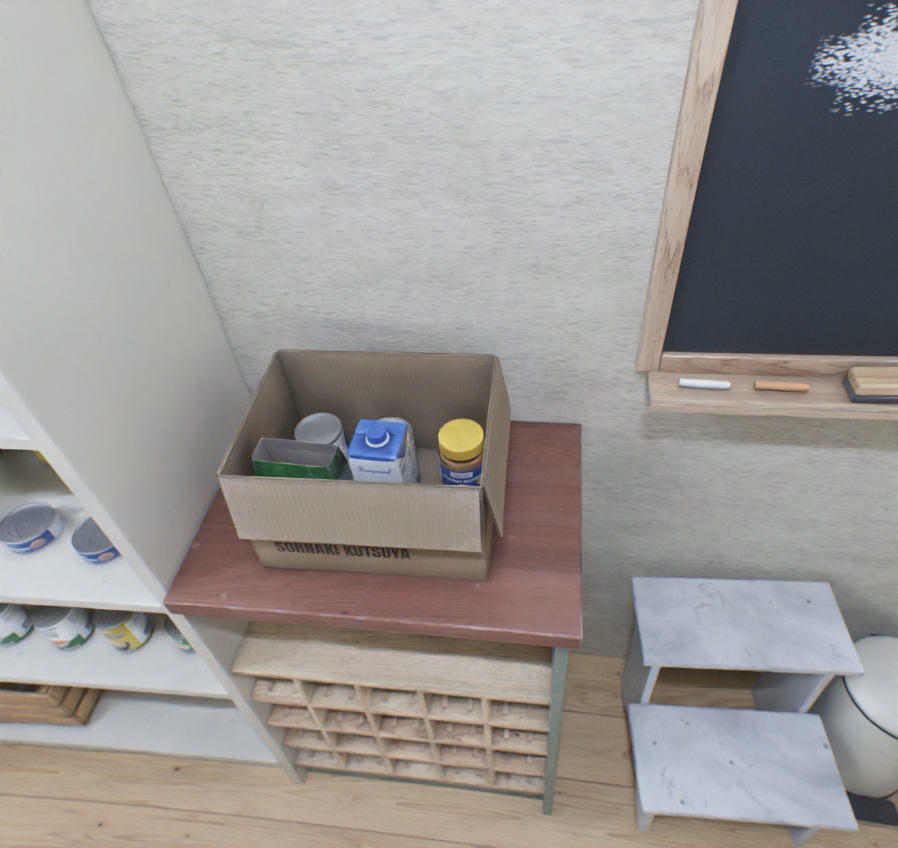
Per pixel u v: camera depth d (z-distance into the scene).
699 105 0.779
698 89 0.767
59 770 1.740
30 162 0.729
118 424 0.882
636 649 1.540
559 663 1.019
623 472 1.290
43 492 1.242
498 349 1.108
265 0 0.784
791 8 0.715
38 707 1.591
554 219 0.928
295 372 1.075
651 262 0.957
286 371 1.076
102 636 1.409
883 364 1.005
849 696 1.407
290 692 1.328
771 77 0.760
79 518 1.194
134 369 0.909
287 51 0.819
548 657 1.213
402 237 0.979
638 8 0.742
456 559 0.953
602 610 1.673
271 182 0.944
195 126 0.901
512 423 1.211
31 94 0.730
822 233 0.881
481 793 1.627
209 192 0.968
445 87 0.823
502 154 0.872
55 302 0.767
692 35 0.754
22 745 1.791
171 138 0.918
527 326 1.066
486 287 1.023
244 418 0.944
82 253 0.806
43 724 1.690
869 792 1.541
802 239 0.890
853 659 1.296
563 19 0.757
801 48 0.738
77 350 0.803
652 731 1.462
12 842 1.640
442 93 0.828
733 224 0.886
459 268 1.004
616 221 0.919
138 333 0.915
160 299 0.961
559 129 0.841
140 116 0.903
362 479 0.906
